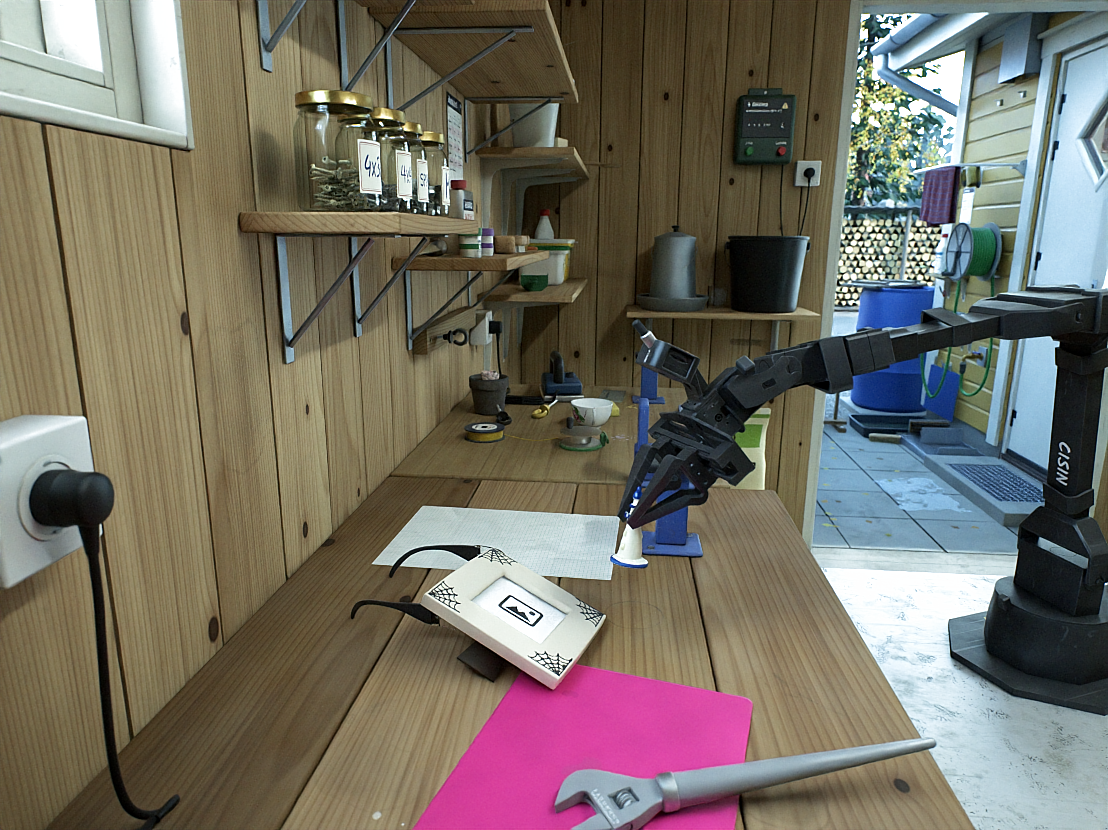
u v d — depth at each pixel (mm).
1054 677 854
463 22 1172
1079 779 711
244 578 803
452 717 641
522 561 945
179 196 667
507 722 631
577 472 1304
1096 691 834
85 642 563
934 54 4830
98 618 476
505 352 2532
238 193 768
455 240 1507
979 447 4484
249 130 791
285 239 877
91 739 572
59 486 449
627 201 2816
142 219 616
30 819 514
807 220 2776
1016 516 3413
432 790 556
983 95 4551
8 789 494
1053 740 766
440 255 1414
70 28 613
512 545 994
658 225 2827
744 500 1172
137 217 609
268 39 814
